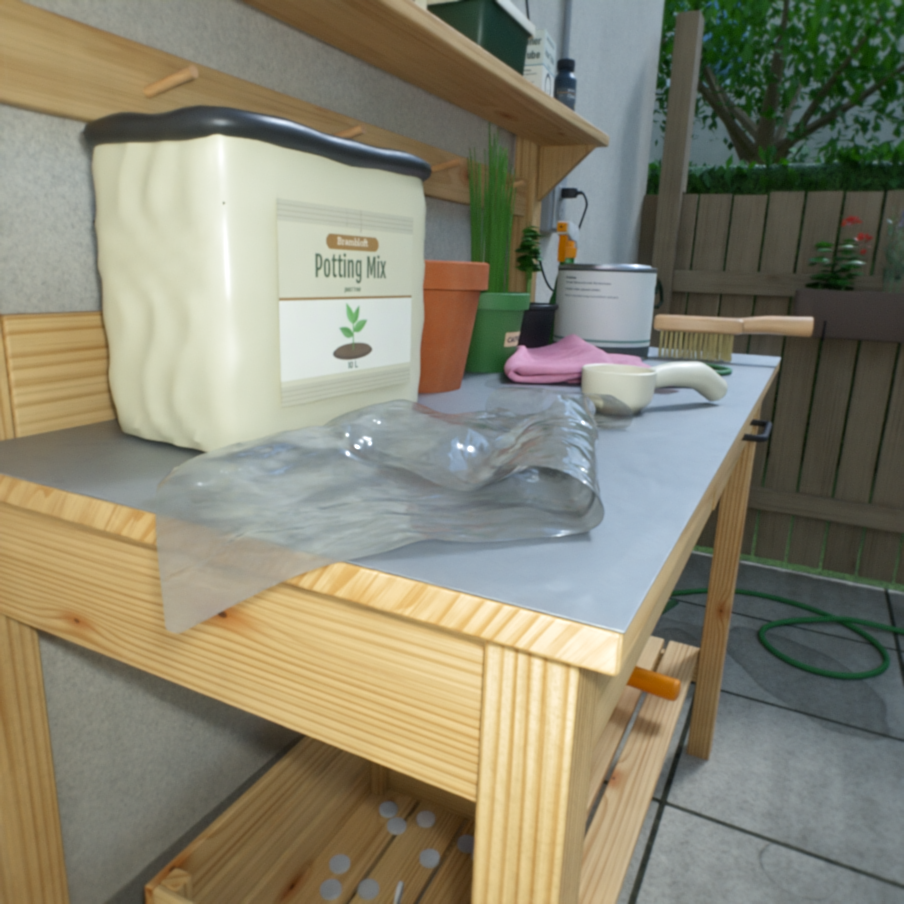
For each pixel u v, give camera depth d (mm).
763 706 1636
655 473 495
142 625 455
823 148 3521
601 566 333
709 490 491
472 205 954
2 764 560
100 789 715
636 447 568
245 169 448
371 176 547
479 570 324
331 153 499
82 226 613
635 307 1121
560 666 307
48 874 612
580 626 282
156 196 462
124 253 490
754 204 2232
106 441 529
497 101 1015
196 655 436
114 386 527
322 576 340
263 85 778
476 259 966
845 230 2135
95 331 577
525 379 871
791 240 2205
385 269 577
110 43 571
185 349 475
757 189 3704
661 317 1200
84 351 571
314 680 394
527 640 295
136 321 498
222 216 445
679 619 2040
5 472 445
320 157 497
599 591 307
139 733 751
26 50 514
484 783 339
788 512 2336
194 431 492
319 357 525
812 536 2349
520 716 322
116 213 486
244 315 465
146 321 494
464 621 307
